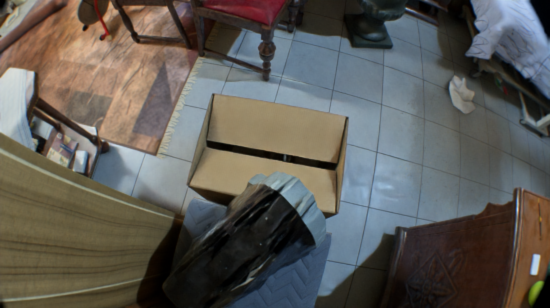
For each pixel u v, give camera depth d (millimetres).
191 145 1419
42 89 1557
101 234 457
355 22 1582
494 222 547
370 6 1298
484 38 1100
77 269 378
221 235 537
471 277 568
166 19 1699
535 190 1322
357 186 1355
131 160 1393
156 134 1431
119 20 1726
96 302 442
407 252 1048
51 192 303
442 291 680
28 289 241
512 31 957
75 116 1474
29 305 236
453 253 703
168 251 871
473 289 535
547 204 419
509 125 1483
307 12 1715
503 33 988
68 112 1485
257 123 1035
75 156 1201
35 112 1041
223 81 1535
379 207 1321
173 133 1436
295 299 733
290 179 492
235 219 541
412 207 1318
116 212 507
